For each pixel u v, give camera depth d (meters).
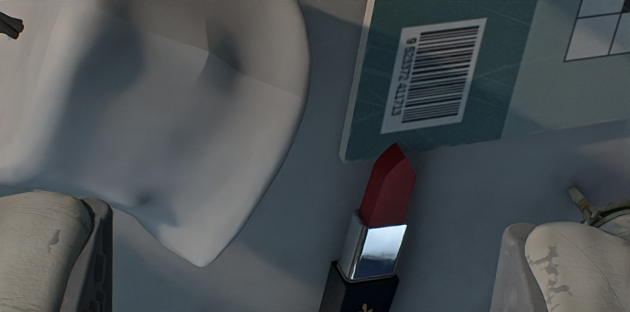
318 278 0.518
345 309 0.512
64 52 0.328
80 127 0.342
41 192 0.142
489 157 0.513
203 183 0.369
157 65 0.347
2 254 0.133
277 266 0.506
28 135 0.339
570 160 0.531
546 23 0.477
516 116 0.499
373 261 0.503
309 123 0.470
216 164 0.367
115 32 0.336
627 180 0.551
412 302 0.546
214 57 0.356
